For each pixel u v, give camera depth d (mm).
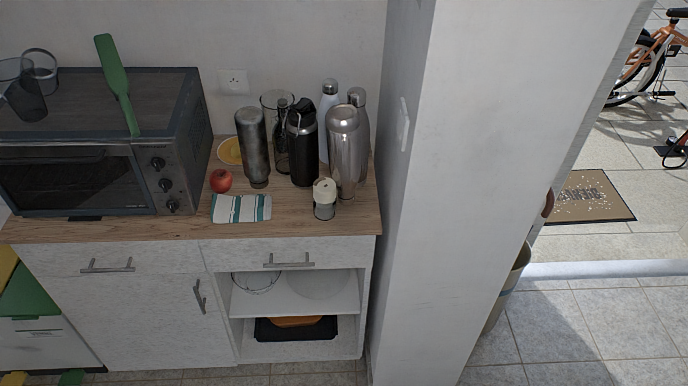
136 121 1021
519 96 841
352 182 1157
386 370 1654
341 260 1299
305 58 1293
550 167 974
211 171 1329
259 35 1237
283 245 1237
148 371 1809
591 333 1978
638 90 2959
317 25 1226
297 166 1220
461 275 1246
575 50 780
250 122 1112
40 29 1192
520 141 918
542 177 995
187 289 1359
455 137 901
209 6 1174
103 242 1187
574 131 908
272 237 1194
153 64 1280
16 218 1188
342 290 1616
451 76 803
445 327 1450
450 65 788
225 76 1306
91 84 1154
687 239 2327
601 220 2425
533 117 877
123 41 1228
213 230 1180
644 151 2834
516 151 937
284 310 1556
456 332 1478
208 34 1227
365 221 1216
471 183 996
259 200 1234
